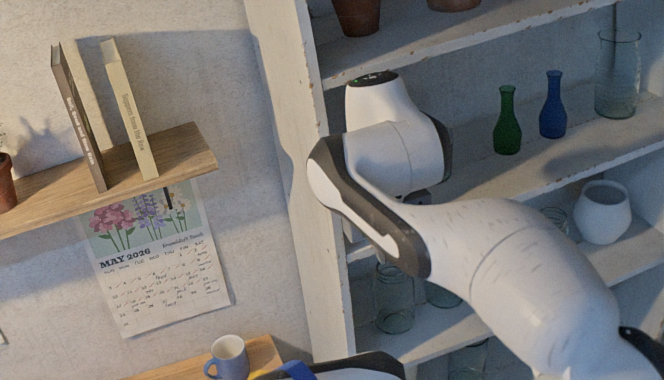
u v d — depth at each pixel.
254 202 1.351
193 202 1.328
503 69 1.230
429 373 1.560
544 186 1.012
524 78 1.244
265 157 1.297
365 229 0.653
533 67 1.232
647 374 0.401
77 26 1.127
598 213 1.204
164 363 1.574
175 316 1.483
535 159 1.081
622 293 1.405
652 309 1.289
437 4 0.961
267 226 1.386
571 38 1.200
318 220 1.093
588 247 1.261
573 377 0.422
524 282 0.450
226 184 1.322
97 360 1.549
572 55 1.222
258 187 1.332
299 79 0.923
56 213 1.093
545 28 1.185
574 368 0.420
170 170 1.089
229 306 1.495
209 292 1.455
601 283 0.421
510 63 1.224
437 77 1.230
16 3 1.095
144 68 1.178
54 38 1.134
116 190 1.090
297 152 1.090
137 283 1.424
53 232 1.348
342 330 1.157
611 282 1.161
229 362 1.400
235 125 1.254
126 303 1.449
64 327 1.485
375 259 1.463
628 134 1.036
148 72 1.183
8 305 1.439
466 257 0.517
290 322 1.541
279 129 1.173
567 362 0.420
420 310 1.308
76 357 1.538
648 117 1.054
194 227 1.361
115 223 1.339
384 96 0.733
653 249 1.173
